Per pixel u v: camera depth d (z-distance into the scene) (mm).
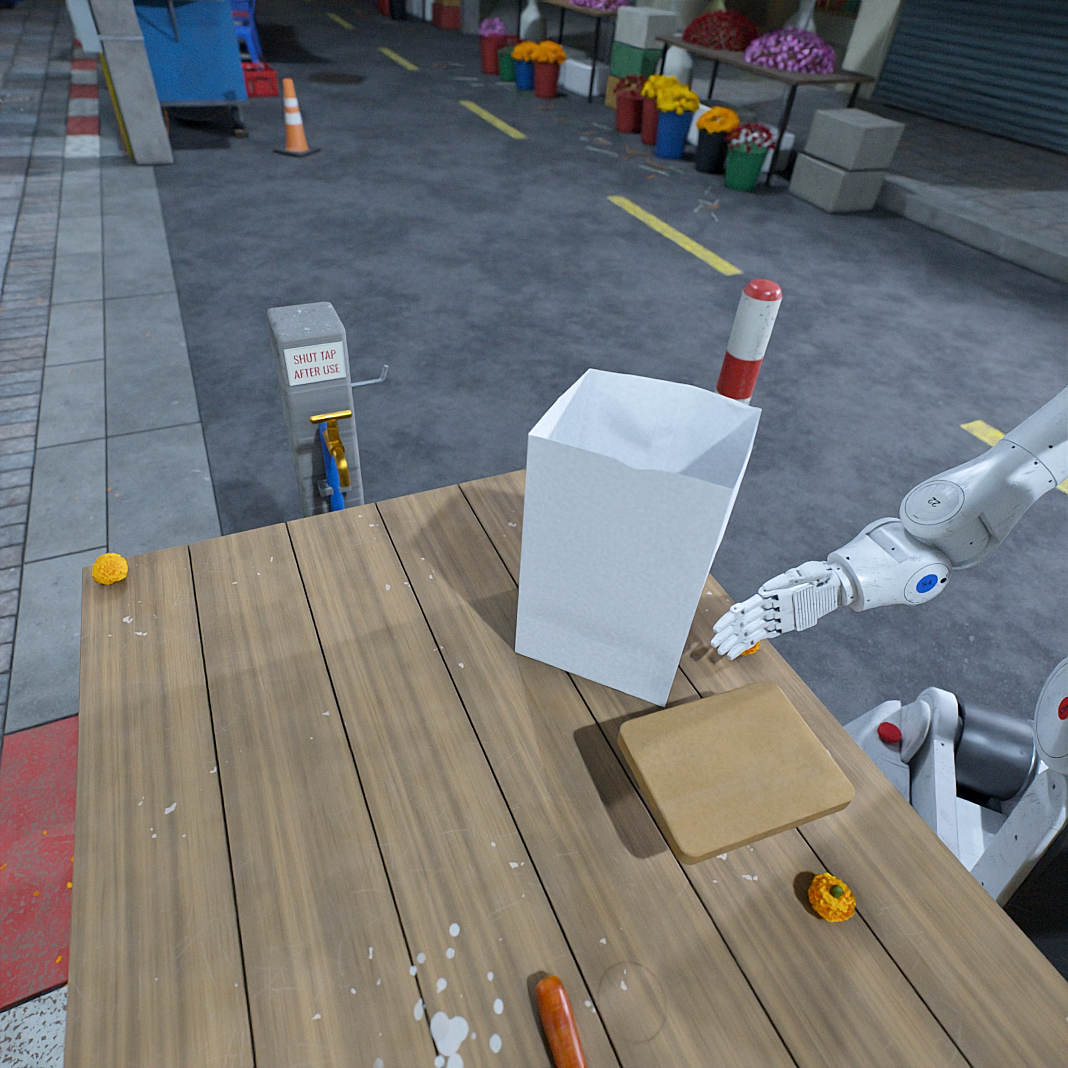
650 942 676
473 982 643
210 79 5254
